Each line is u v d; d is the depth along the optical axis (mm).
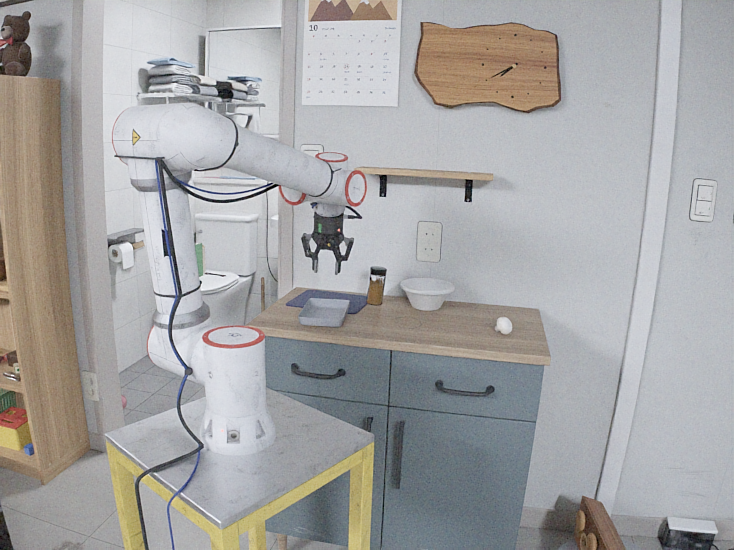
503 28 1533
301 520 1614
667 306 1644
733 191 1527
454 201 1715
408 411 1459
